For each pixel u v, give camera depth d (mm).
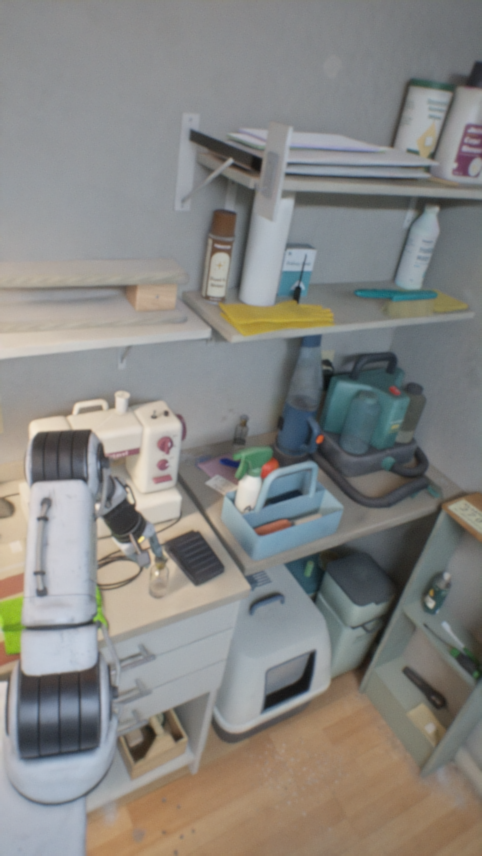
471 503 1655
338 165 1218
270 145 953
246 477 1395
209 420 1714
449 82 1471
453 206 1630
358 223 1579
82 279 1118
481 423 1667
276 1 1162
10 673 1049
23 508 1341
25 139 1079
